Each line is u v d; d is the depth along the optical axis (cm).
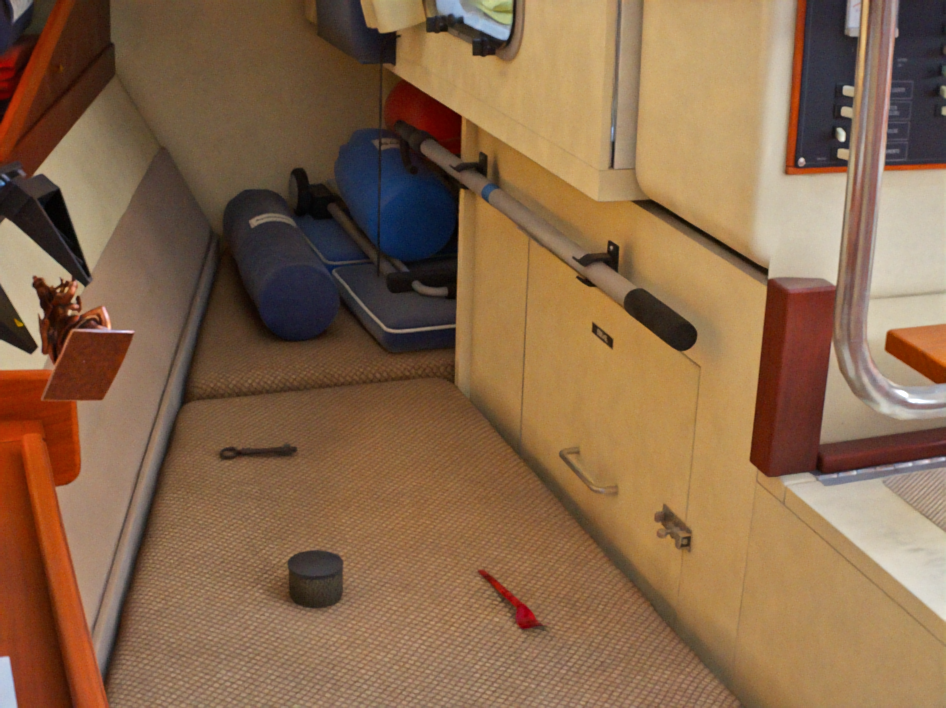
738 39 157.1
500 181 238.4
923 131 160.5
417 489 215.4
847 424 169.7
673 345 173.8
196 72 313.0
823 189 160.0
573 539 203.1
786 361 160.6
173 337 260.4
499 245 241.5
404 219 281.6
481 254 249.8
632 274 196.4
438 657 174.8
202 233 312.5
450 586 190.2
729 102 160.6
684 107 170.5
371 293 276.8
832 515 157.4
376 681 169.7
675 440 189.1
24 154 221.7
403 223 281.9
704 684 170.8
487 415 254.3
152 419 231.8
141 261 262.2
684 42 168.7
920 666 141.5
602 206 203.1
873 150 130.6
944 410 143.4
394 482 217.2
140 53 307.8
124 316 239.8
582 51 185.3
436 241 286.4
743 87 157.4
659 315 176.8
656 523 196.3
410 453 226.4
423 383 252.1
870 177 131.5
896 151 160.3
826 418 168.4
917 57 157.1
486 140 242.5
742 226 160.9
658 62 175.3
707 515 182.5
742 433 172.5
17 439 141.9
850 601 153.1
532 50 200.5
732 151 161.2
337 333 272.2
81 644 104.6
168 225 289.7
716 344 176.6
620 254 199.3
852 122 131.2
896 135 159.6
